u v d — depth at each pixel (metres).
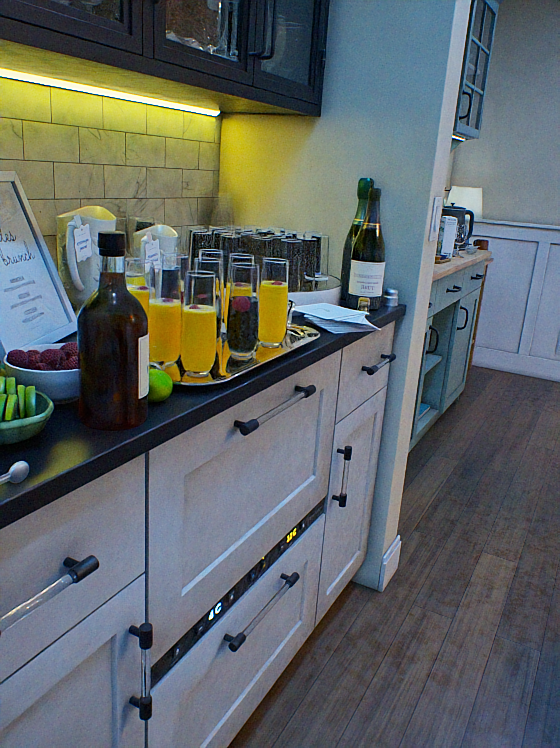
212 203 1.924
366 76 1.653
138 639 0.939
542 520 2.513
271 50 1.389
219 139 1.889
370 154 1.696
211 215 1.931
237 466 1.122
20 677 0.735
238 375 1.011
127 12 1.054
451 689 1.647
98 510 0.799
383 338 1.701
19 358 0.856
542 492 2.744
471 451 3.111
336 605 1.936
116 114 1.506
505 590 2.064
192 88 1.317
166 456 0.908
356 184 1.734
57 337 1.164
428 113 1.602
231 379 1.036
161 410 0.887
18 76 1.242
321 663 1.703
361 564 1.966
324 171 1.768
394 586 2.045
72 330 1.222
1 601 0.686
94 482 0.781
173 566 0.985
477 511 2.547
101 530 0.812
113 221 1.263
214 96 1.442
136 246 1.371
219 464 1.063
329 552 1.660
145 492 0.891
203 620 1.121
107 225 1.248
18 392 0.767
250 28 1.362
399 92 1.623
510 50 4.004
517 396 3.969
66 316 1.231
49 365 0.855
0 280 1.058
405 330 1.767
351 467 1.703
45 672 0.772
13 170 1.289
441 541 2.318
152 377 0.884
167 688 1.045
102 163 1.498
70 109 1.384
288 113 1.747
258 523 1.245
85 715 0.873
